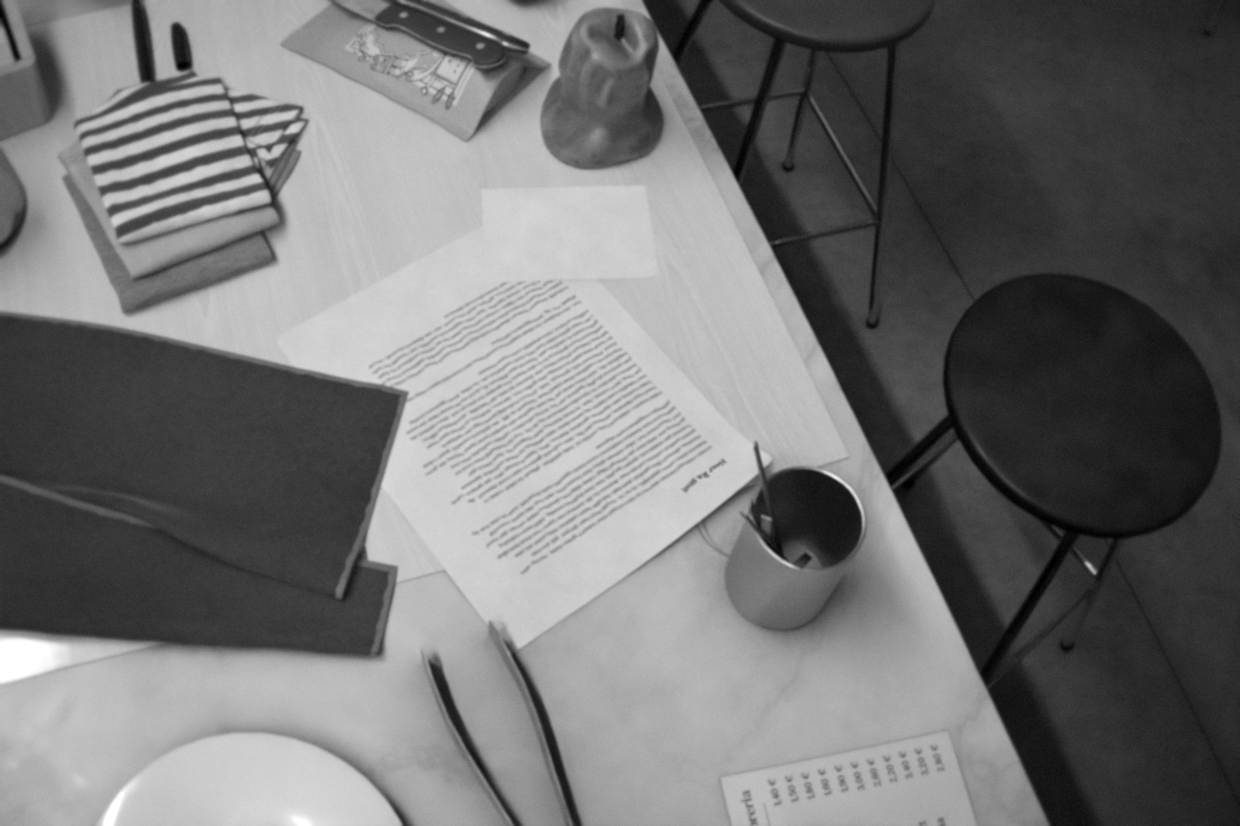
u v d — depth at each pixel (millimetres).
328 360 879
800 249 2170
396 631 786
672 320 930
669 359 912
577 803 743
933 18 2532
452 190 970
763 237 982
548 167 992
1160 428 1267
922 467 1868
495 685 776
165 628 752
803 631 817
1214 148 2446
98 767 715
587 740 764
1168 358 1315
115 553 784
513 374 891
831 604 829
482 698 770
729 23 2446
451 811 731
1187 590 1912
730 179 1008
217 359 868
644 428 880
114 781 712
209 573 786
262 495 820
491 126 1008
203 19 1039
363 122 996
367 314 902
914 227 2227
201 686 751
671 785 755
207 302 893
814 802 757
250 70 1013
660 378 903
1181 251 2283
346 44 1030
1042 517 1213
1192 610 1894
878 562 849
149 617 755
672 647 802
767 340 931
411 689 768
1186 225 2321
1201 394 1296
